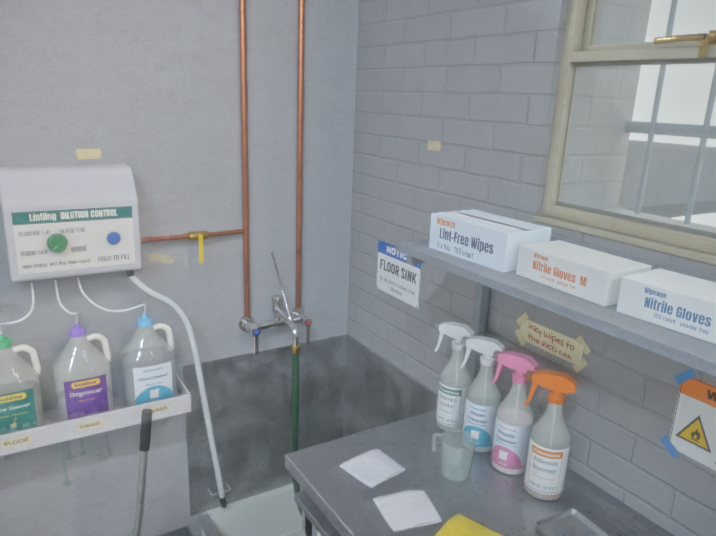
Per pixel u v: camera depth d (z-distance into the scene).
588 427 1.432
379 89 1.997
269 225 2.085
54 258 1.640
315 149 2.100
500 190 1.584
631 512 1.339
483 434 1.525
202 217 1.951
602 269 1.081
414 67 1.827
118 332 1.906
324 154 2.124
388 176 2.013
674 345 0.917
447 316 1.836
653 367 1.268
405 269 1.989
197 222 1.946
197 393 2.106
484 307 1.646
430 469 1.465
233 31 1.846
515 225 1.339
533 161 1.477
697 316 0.943
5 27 1.542
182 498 2.191
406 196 1.941
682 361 0.899
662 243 1.232
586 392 1.424
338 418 2.478
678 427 1.234
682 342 0.930
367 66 2.041
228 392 2.170
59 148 1.681
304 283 2.223
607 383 1.371
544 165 1.464
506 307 1.616
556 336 1.478
